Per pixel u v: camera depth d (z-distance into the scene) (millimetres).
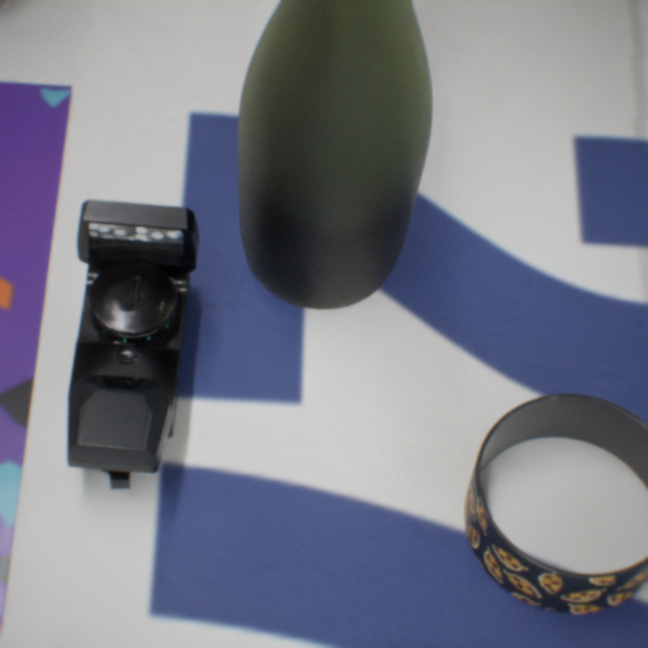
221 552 543
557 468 568
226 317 591
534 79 661
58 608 529
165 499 552
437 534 552
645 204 632
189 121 638
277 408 573
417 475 563
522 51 669
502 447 567
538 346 594
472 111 650
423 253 612
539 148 643
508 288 607
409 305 600
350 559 545
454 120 647
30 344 578
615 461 572
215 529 547
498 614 538
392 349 589
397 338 592
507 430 557
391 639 531
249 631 529
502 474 566
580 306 605
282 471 560
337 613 534
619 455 570
